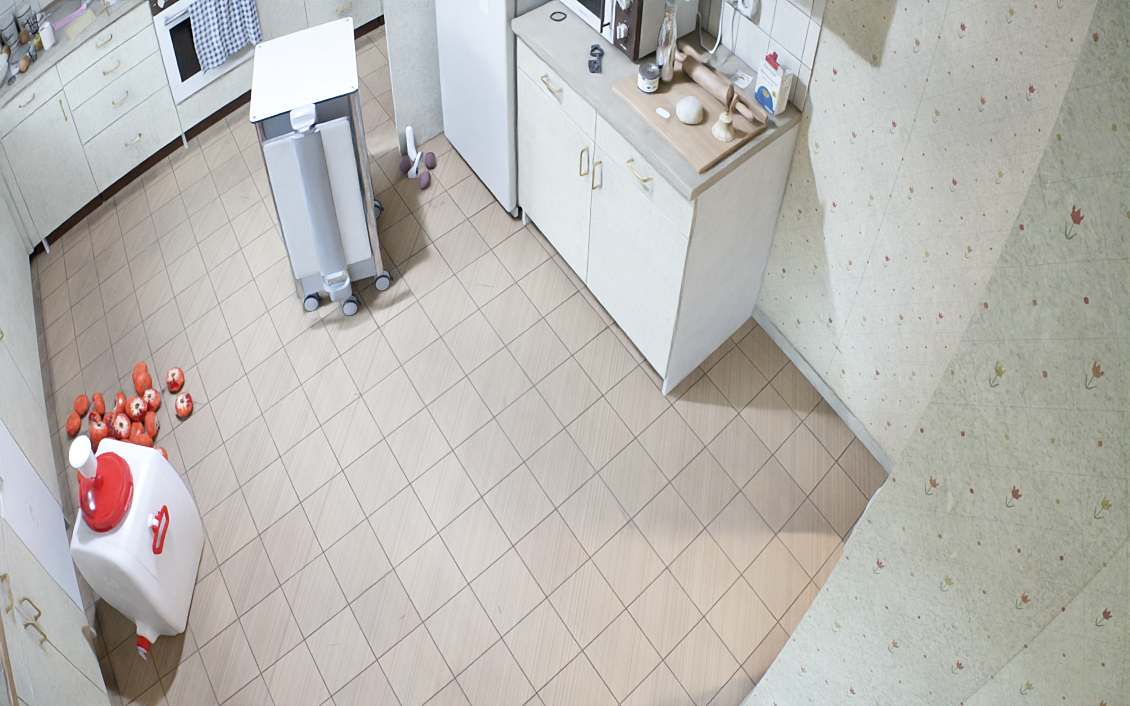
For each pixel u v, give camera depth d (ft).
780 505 8.797
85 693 5.905
